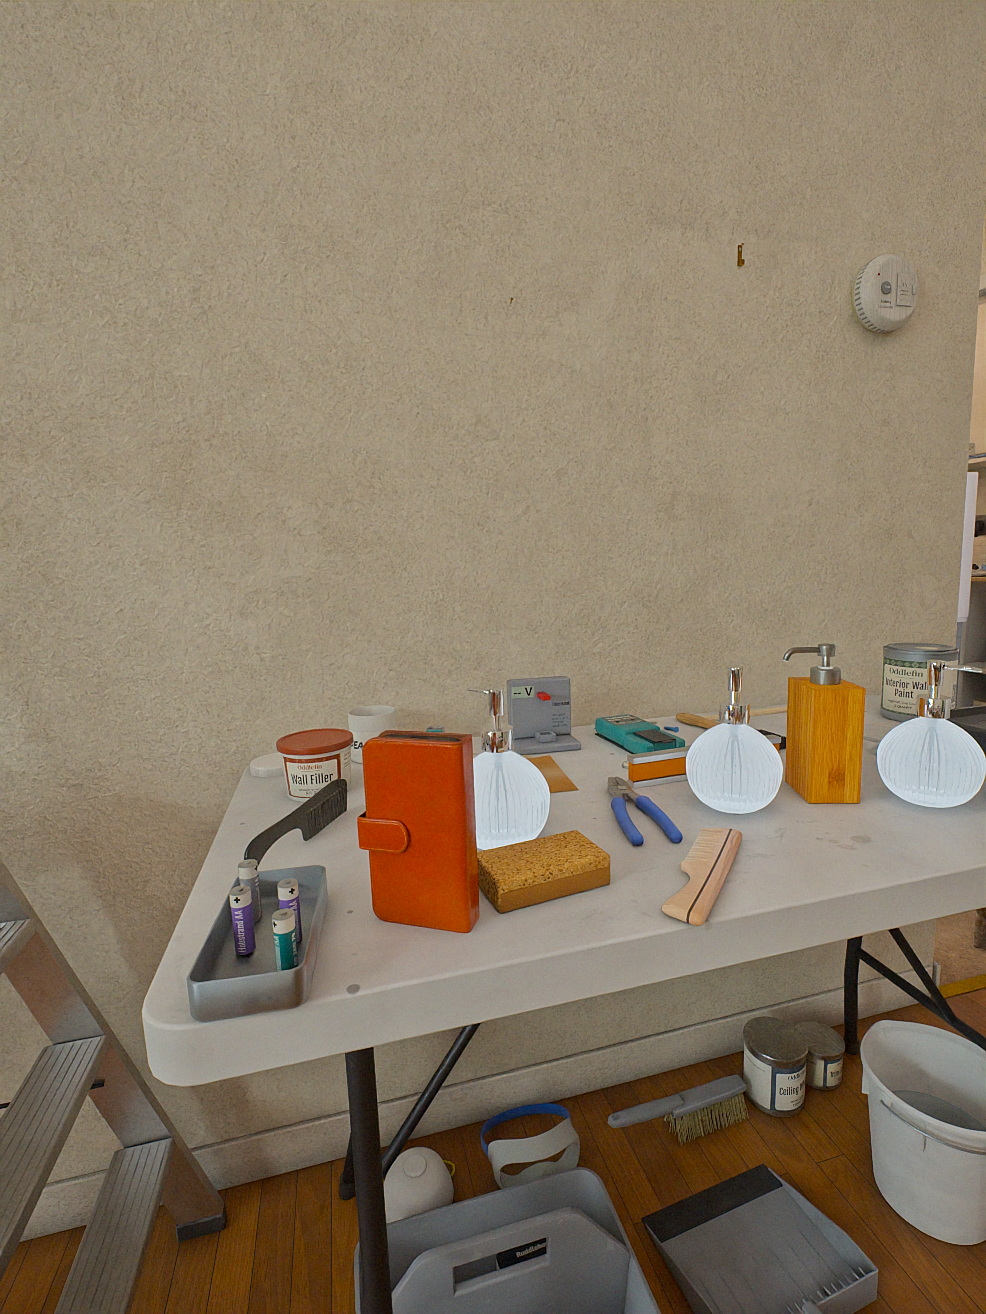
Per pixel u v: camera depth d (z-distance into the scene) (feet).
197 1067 1.331
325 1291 2.928
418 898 1.638
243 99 2.839
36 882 3.025
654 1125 3.740
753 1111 3.811
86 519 2.888
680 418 3.603
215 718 3.146
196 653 3.085
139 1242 2.568
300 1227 3.221
